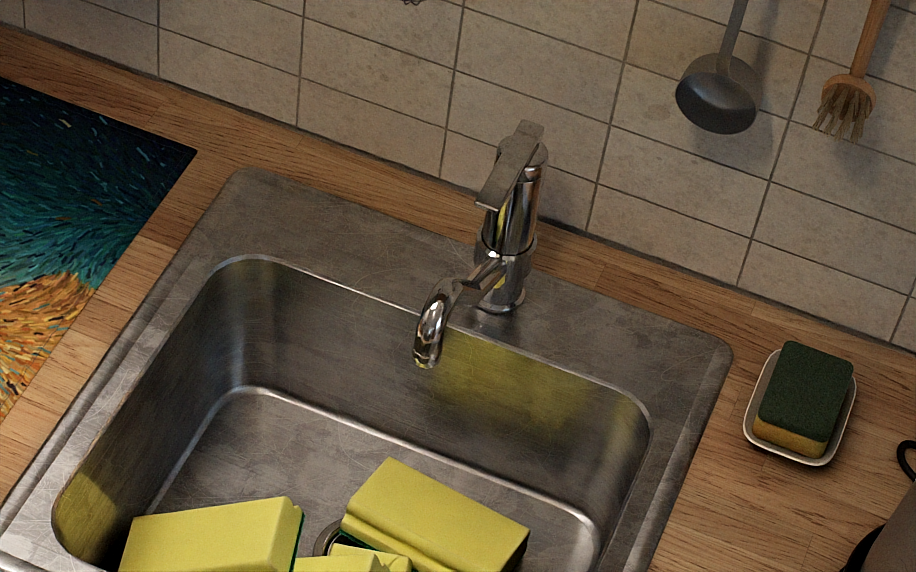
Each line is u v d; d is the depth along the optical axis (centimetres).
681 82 163.7
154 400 175.3
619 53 170.9
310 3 180.9
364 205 186.8
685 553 164.2
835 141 168.4
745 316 182.4
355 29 181.0
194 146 189.7
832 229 175.3
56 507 161.0
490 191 161.1
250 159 189.3
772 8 161.4
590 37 171.0
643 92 172.9
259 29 185.7
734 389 176.4
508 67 177.0
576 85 175.4
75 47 198.4
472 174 188.1
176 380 179.0
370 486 180.6
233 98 193.6
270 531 169.4
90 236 180.5
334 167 189.7
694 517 166.7
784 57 164.3
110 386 169.3
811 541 166.3
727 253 182.3
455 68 179.5
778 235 178.3
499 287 176.9
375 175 189.5
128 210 183.1
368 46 181.8
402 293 179.7
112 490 172.2
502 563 176.3
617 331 179.3
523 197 168.3
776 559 164.7
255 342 188.5
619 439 178.2
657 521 165.6
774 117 169.1
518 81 177.7
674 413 173.6
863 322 181.6
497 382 180.2
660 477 168.9
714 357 178.3
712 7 163.7
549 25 171.8
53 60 195.6
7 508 159.9
